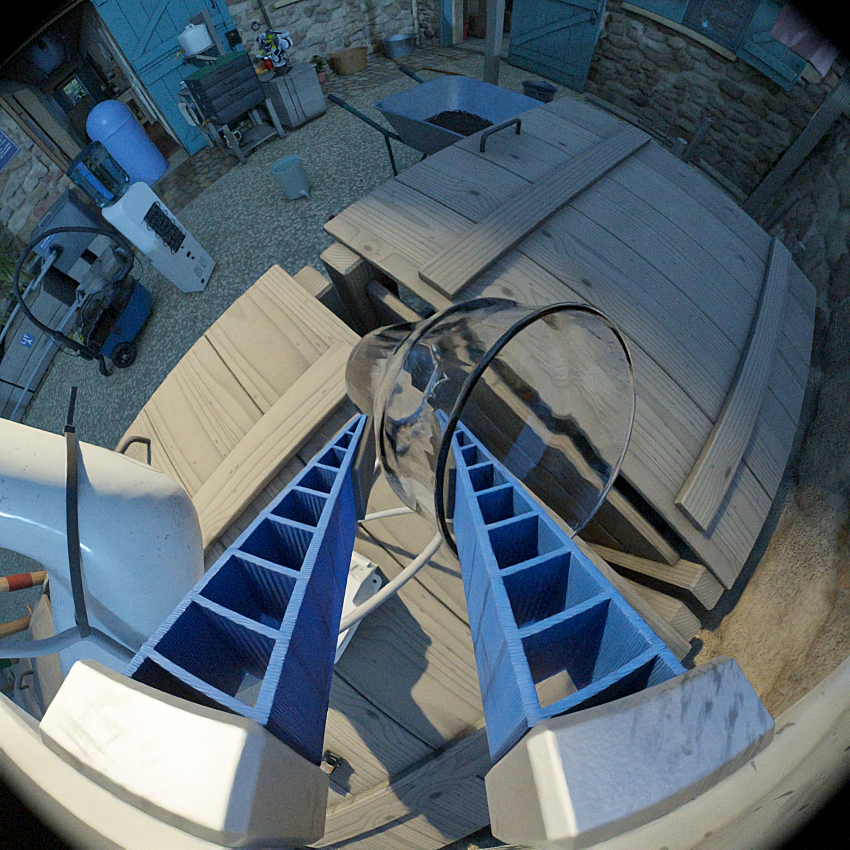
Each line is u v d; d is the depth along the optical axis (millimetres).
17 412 1445
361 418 95
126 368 1485
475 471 67
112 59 1278
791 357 351
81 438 1405
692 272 395
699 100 1306
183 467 365
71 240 1388
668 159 473
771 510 372
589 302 389
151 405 391
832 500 253
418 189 451
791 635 195
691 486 307
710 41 752
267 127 1873
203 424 377
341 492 60
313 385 360
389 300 482
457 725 276
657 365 362
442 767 246
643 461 336
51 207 1177
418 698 288
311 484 66
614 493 398
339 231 437
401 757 266
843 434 270
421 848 212
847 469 239
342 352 367
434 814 235
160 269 1318
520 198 415
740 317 373
